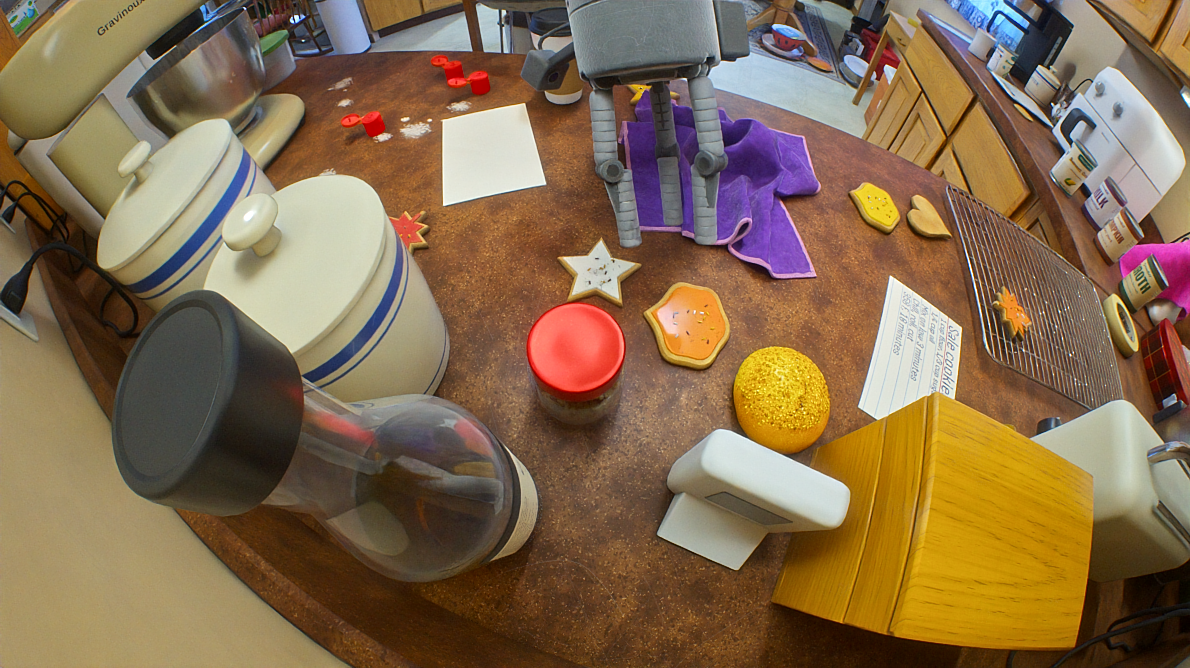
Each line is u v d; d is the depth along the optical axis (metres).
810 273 0.319
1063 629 0.073
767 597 0.212
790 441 0.236
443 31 2.509
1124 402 0.103
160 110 0.274
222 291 0.159
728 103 0.439
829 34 2.626
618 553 0.231
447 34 2.471
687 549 0.231
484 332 0.302
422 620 0.177
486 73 0.439
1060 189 0.429
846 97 2.071
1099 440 0.116
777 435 0.237
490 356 0.293
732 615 0.209
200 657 0.071
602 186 0.368
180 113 0.294
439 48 2.352
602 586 0.222
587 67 0.189
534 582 0.224
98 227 0.346
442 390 0.282
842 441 0.217
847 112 1.979
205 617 0.092
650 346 0.294
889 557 0.128
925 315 0.300
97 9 0.126
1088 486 0.104
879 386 0.272
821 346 0.290
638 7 0.155
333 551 0.213
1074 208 0.410
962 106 0.755
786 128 0.419
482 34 2.421
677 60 0.169
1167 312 0.235
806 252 0.329
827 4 3.132
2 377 0.073
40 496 0.058
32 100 0.104
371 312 0.183
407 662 0.126
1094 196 0.366
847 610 0.136
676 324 0.291
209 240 0.206
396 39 2.523
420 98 0.460
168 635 0.068
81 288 0.360
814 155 0.397
